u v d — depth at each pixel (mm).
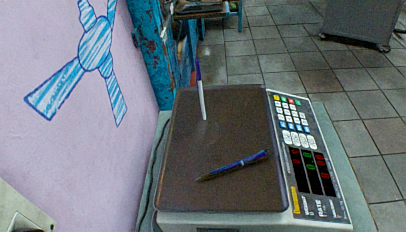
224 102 546
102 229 408
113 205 458
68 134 336
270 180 397
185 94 581
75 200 339
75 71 358
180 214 385
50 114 297
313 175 430
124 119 539
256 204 371
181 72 1560
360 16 2022
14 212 191
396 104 1635
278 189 384
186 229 394
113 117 484
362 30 2090
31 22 268
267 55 2248
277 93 584
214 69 2169
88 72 398
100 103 434
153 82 754
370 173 1288
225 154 444
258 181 398
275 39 2447
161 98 801
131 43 606
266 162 423
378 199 1174
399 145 1390
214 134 481
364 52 2143
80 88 372
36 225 215
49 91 297
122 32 551
